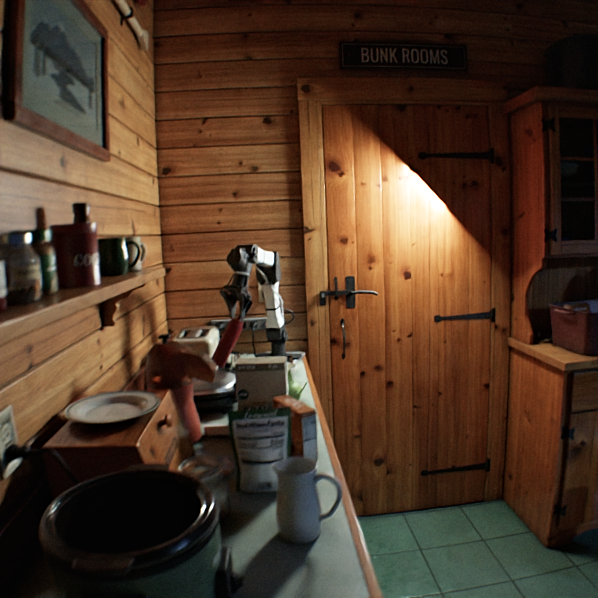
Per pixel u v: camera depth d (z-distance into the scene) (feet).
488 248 7.734
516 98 6.992
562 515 6.636
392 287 7.667
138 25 5.572
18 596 2.226
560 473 6.612
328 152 7.331
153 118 7.004
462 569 6.533
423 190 7.529
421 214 7.571
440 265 7.695
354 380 7.793
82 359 3.954
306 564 2.626
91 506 2.352
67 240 3.001
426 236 7.619
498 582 6.162
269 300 6.840
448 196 7.575
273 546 2.806
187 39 6.998
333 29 7.173
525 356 7.476
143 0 5.878
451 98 7.384
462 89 7.382
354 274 7.589
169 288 7.427
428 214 7.580
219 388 4.994
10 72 2.701
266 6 7.041
